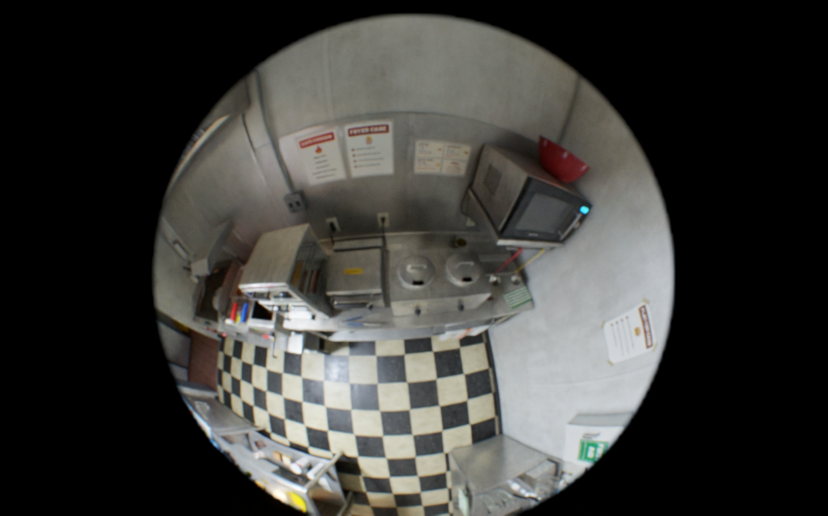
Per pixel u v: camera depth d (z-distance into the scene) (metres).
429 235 1.122
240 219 0.684
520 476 0.302
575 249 0.583
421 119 0.486
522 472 0.324
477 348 1.619
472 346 1.632
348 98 0.360
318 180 0.667
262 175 0.520
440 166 0.699
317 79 0.234
